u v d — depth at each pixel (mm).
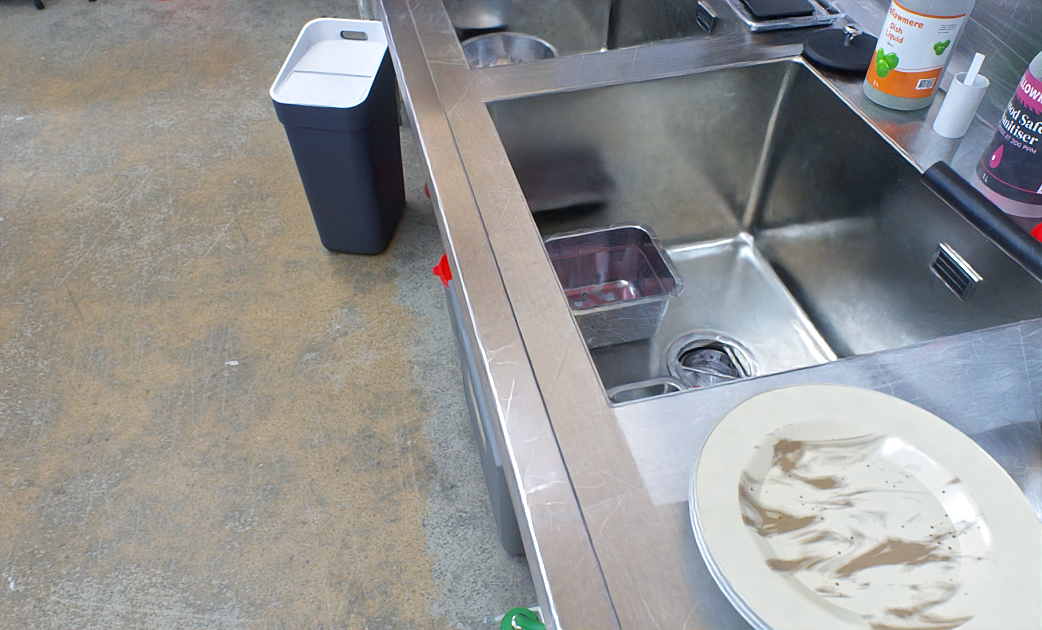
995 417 573
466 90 929
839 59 947
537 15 1574
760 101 1017
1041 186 714
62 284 1993
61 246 2102
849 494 503
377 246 2031
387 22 1052
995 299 734
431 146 833
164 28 3060
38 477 1579
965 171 799
